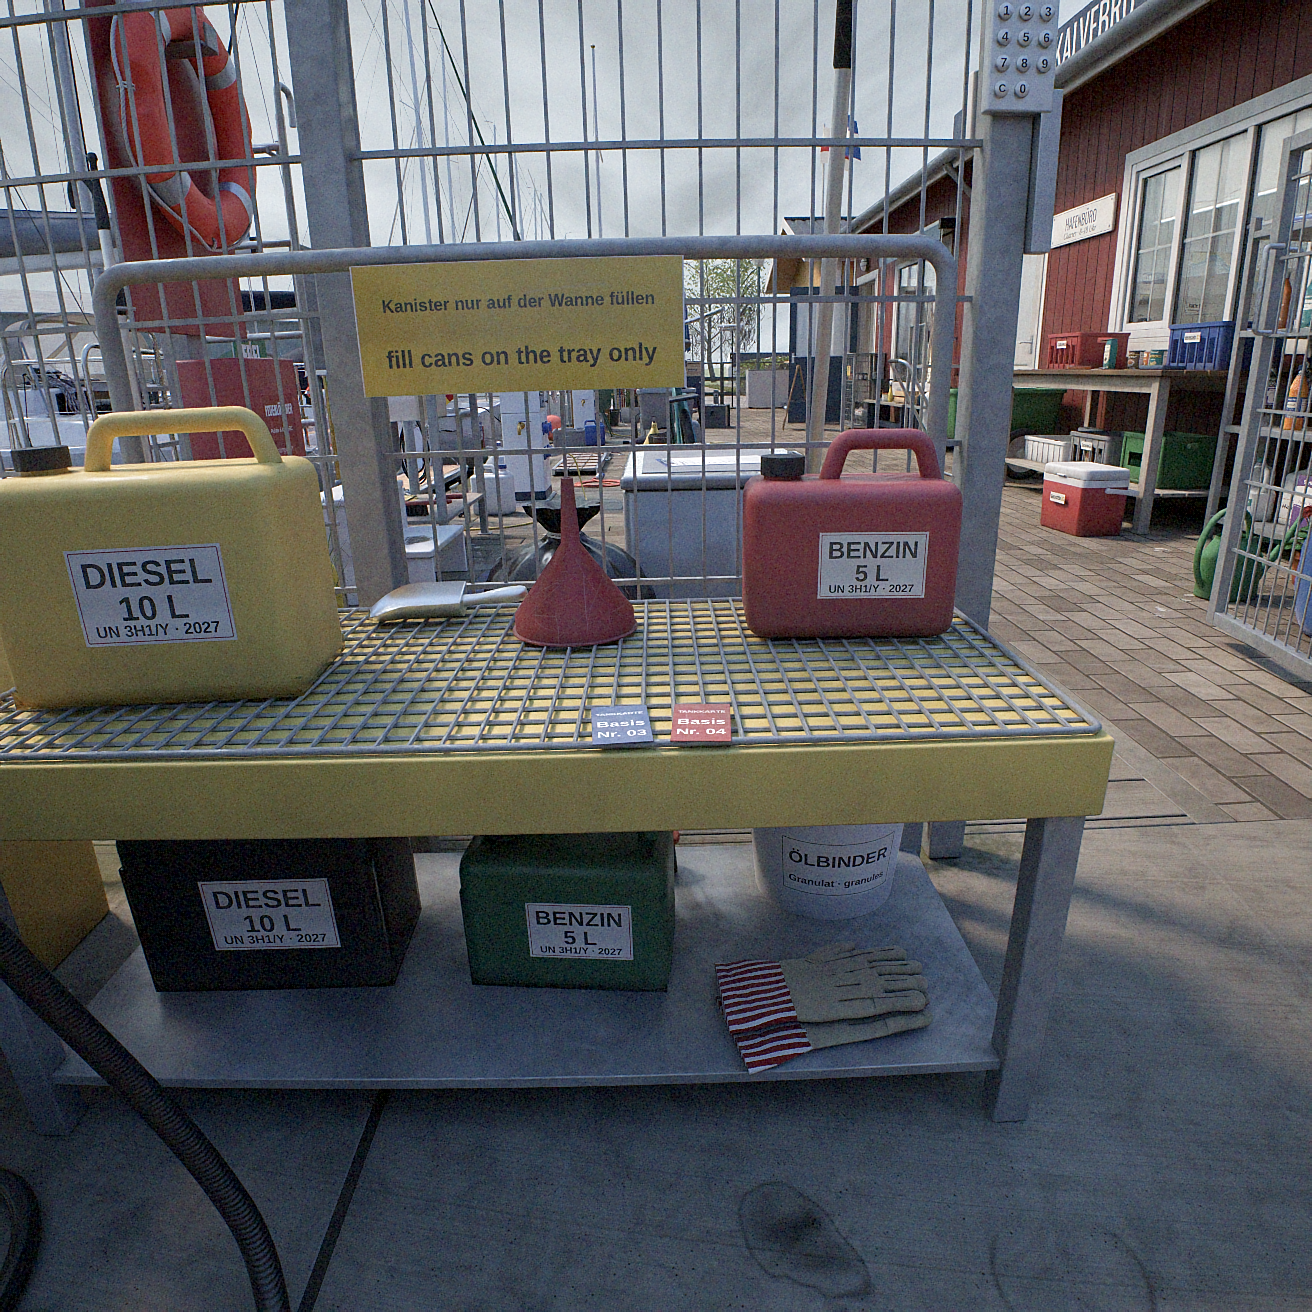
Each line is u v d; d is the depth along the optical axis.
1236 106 4.126
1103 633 2.585
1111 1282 0.727
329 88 1.015
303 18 0.987
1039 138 1.031
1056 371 4.822
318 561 0.902
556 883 0.951
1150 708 2.006
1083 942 1.193
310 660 0.864
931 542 0.942
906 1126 0.906
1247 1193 0.800
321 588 0.909
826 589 0.965
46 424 6.616
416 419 3.448
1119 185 5.317
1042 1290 0.725
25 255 7.272
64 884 1.194
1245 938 1.182
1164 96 4.747
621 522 4.683
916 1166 0.857
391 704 0.852
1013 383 5.527
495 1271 0.760
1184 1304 0.701
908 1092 0.951
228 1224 0.683
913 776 0.742
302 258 1.008
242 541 0.786
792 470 0.964
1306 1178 0.810
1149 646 2.458
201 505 0.772
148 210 1.081
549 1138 0.904
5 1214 0.799
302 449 2.470
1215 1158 0.842
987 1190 0.826
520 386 1.062
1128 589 3.092
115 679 0.819
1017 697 0.830
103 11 0.994
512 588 1.120
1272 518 3.835
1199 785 1.628
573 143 1.064
